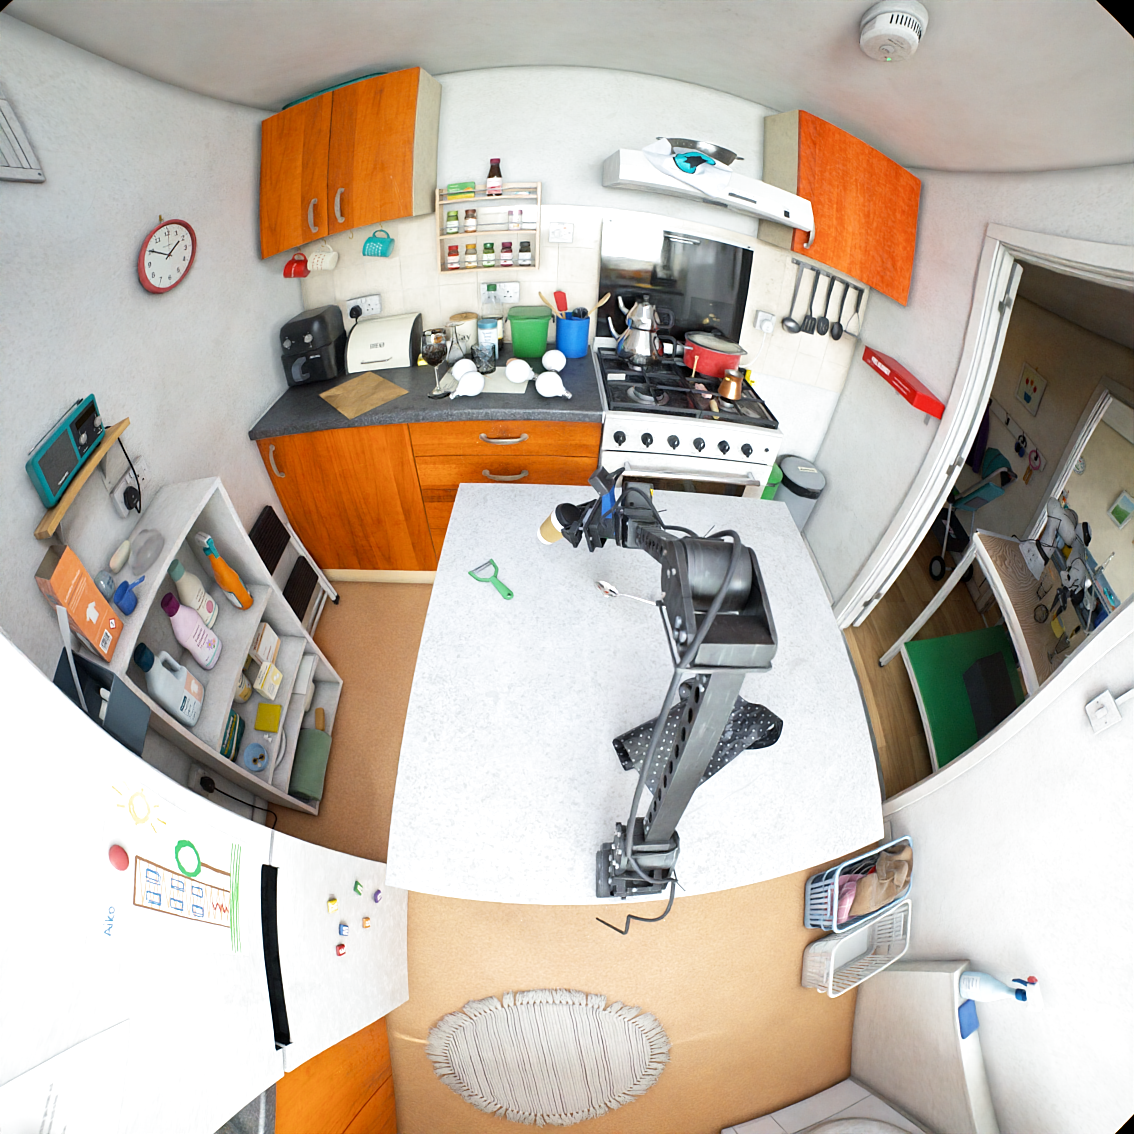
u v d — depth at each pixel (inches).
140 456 25.48
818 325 54.54
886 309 44.18
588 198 44.00
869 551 61.41
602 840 25.79
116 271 11.23
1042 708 17.49
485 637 36.14
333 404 49.97
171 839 9.47
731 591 14.98
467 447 52.98
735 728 30.42
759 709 30.31
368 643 68.45
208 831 12.65
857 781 27.06
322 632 69.21
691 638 13.15
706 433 49.77
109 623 17.92
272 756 39.51
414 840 25.06
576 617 37.74
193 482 30.70
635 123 31.58
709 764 29.22
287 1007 10.08
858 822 24.58
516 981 35.84
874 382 54.08
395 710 61.22
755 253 47.77
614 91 26.02
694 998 32.31
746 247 46.01
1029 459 46.15
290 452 51.70
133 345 19.37
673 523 45.82
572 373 55.10
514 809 27.13
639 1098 17.52
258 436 47.93
